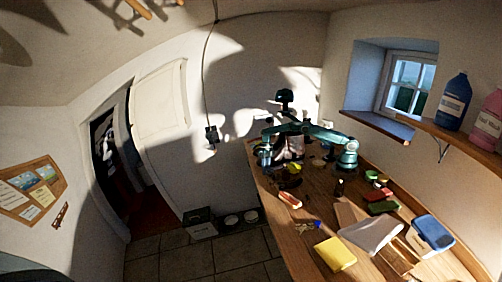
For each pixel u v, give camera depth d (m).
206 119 0.971
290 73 0.952
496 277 0.452
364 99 1.005
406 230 0.698
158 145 0.896
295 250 0.587
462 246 0.576
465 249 0.565
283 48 0.748
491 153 0.323
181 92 0.623
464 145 0.309
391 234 0.537
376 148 0.888
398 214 0.764
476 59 0.194
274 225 0.656
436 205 0.671
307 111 1.275
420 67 0.628
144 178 1.855
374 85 0.930
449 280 0.534
